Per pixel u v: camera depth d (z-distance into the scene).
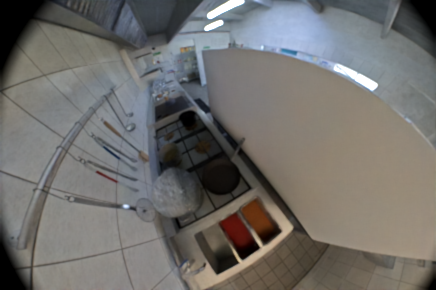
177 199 0.431
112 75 0.464
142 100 1.122
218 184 0.684
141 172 0.587
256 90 0.473
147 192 0.550
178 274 0.322
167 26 1.242
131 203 0.367
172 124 1.132
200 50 2.675
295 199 0.587
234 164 0.722
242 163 0.775
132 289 0.118
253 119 0.634
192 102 1.335
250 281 0.782
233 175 0.719
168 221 0.500
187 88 3.961
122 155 0.410
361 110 0.141
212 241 0.613
